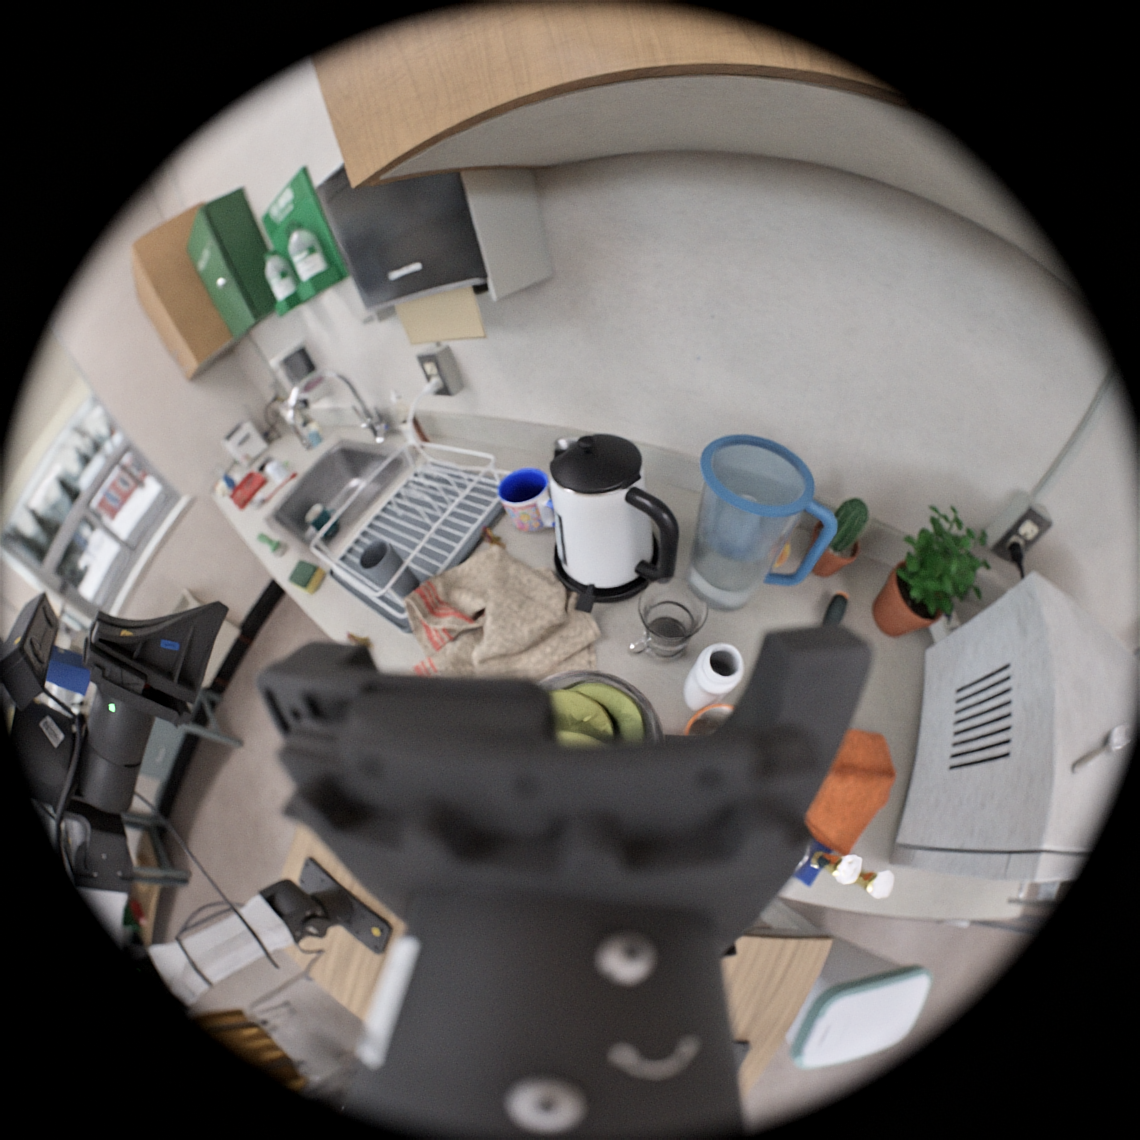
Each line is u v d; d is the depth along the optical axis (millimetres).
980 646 256
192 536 1225
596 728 137
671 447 614
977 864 110
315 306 640
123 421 628
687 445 591
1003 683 193
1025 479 215
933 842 192
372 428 938
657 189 249
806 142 86
